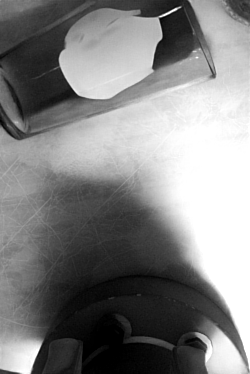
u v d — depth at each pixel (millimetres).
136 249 535
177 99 512
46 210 534
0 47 514
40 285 545
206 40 503
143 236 532
